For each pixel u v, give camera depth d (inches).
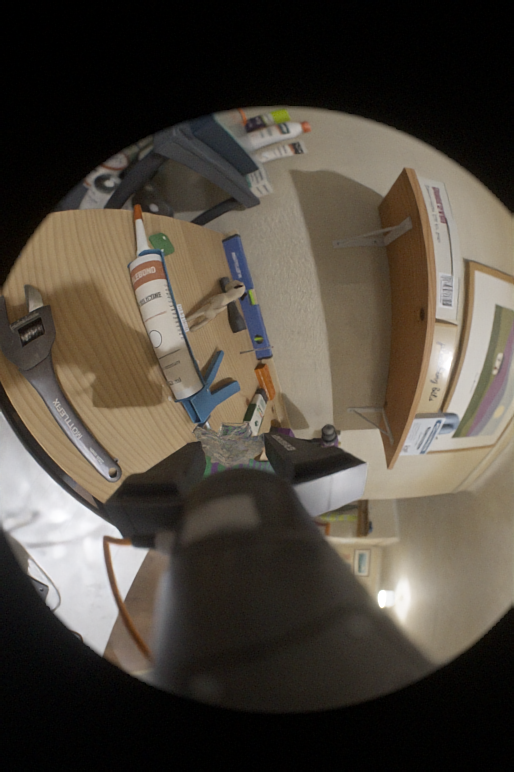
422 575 37.33
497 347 9.60
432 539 43.12
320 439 22.16
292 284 15.83
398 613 35.17
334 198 7.80
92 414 4.50
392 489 37.35
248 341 18.54
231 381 15.03
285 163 5.14
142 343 6.90
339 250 11.98
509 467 15.33
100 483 4.44
